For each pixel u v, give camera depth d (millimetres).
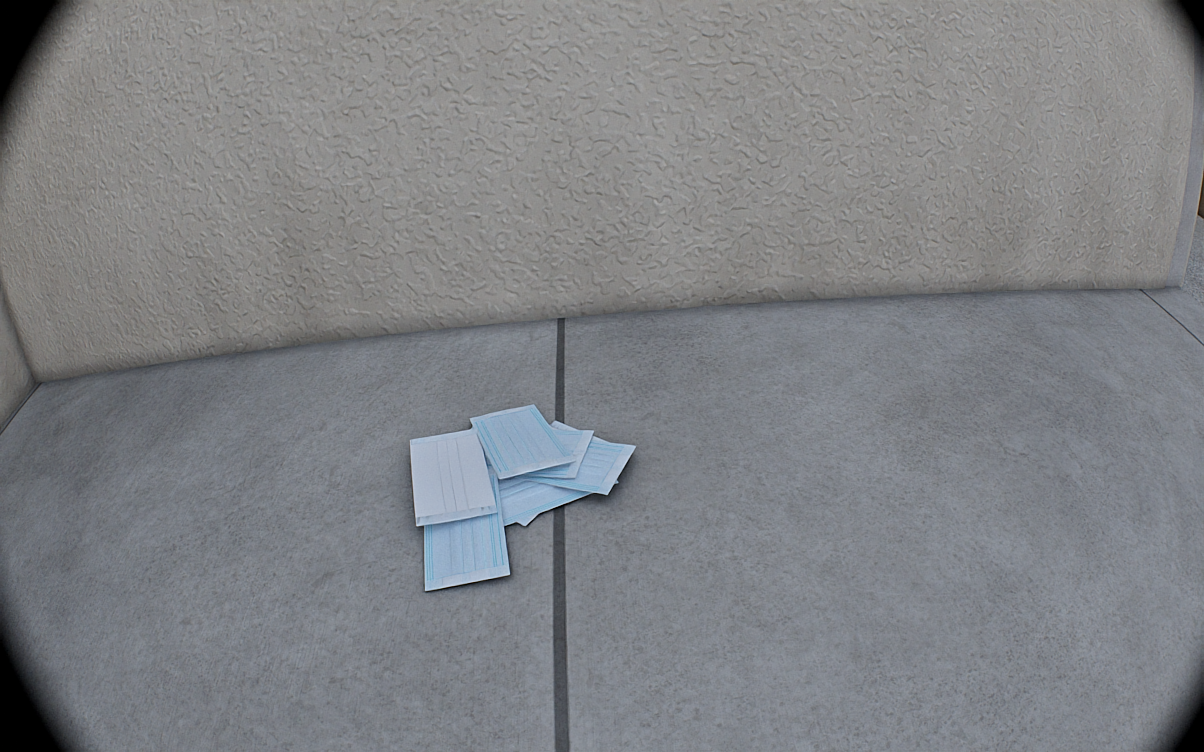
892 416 838
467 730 489
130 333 1063
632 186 1013
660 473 778
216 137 880
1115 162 989
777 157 997
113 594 577
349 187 969
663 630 582
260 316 1081
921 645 525
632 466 792
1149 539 556
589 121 949
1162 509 590
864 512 691
